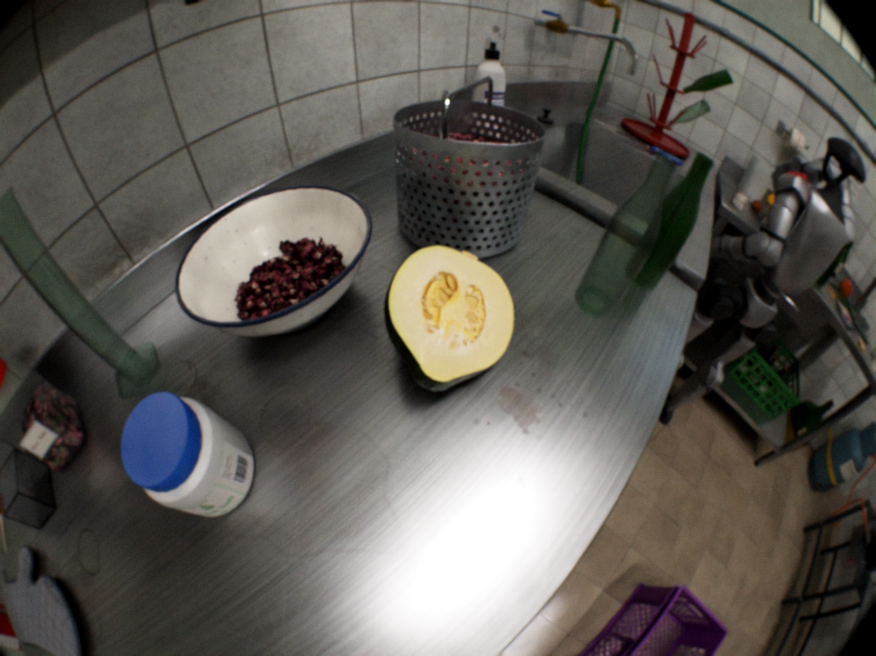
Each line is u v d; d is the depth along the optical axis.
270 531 0.236
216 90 0.283
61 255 0.229
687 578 0.737
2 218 0.119
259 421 0.297
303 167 0.456
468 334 0.287
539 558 0.225
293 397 0.314
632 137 0.834
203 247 0.334
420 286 0.295
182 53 0.210
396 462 0.279
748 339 0.692
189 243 0.384
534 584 0.212
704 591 0.678
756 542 0.725
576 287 0.406
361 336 0.358
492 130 0.430
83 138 0.178
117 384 0.311
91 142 0.191
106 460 0.250
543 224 0.488
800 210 0.325
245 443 0.269
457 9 0.416
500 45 0.555
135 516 0.220
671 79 0.655
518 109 0.747
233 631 0.173
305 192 0.381
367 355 0.344
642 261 0.448
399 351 0.278
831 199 0.238
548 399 0.314
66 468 0.229
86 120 0.167
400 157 0.354
